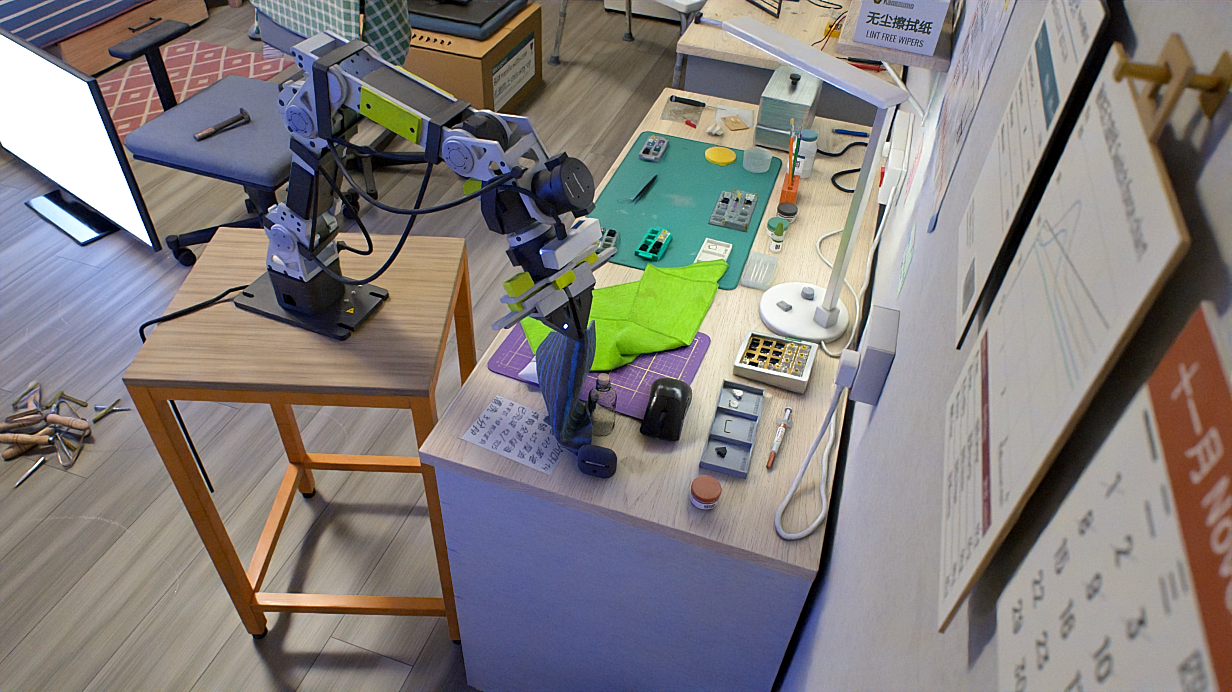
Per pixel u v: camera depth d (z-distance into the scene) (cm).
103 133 226.6
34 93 242.8
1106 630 22.2
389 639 169.4
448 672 164.9
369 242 115.5
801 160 169.3
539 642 138.9
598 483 109.4
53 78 227.7
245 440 206.5
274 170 215.1
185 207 281.1
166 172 296.9
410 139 97.6
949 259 73.9
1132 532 22.1
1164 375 22.6
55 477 195.0
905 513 63.7
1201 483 19.4
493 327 101.1
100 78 348.8
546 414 118.1
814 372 127.9
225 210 281.1
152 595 173.8
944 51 118.1
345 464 186.1
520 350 127.5
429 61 314.2
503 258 269.3
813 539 104.6
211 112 234.2
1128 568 21.8
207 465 200.0
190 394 120.0
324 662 165.1
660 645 126.8
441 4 323.7
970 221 58.2
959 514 40.5
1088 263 31.2
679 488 109.5
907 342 86.7
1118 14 41.9
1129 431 23.9
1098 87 35.8
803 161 169.3
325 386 118.7
